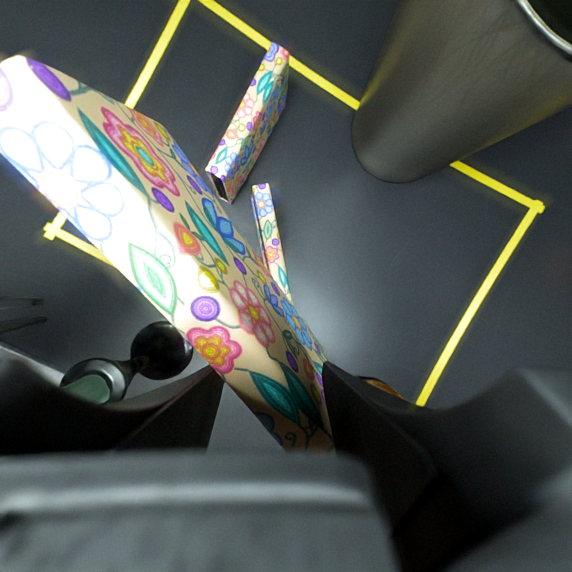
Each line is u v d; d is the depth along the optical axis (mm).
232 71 482
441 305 495
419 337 492
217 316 104
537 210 508
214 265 114
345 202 489
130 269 97
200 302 102
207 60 480
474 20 224
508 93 242
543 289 506
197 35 480
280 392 117
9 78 79
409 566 67
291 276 481
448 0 238
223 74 481
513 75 228
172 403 79
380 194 493
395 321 490
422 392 490
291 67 488
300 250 483
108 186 88
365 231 490
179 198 121
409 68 300
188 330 106
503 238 504
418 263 495
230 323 105
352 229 489
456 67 253
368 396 87
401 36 305
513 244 504
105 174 87
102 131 96
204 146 476
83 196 89
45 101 82
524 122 275
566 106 252
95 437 51
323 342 482
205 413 113
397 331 490
